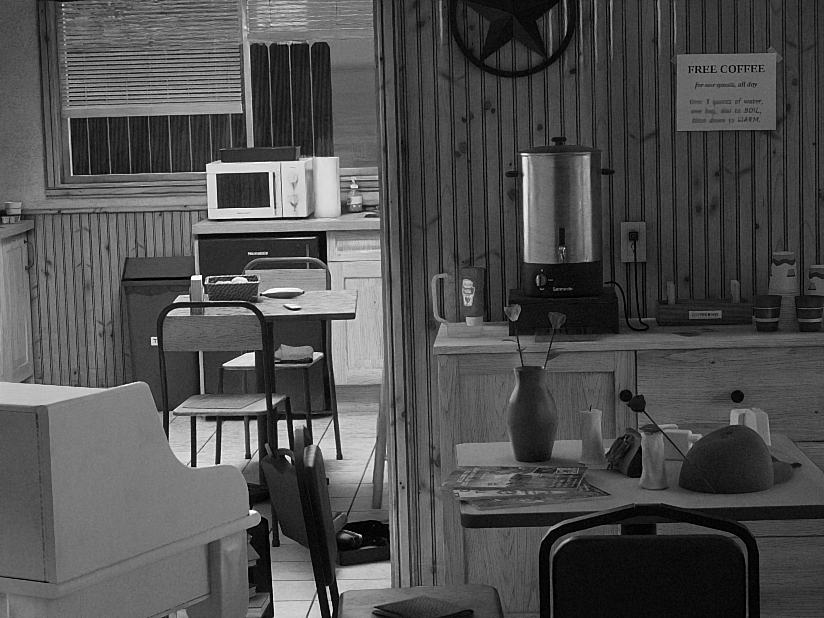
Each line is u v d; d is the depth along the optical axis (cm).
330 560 418.7
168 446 374.2
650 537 348.2
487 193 594.3
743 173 589.4
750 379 545.3
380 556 672.6
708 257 593.0
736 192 590.4
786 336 546.1
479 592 447.6
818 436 546.1
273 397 727.4
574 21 585.8
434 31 589.5
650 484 414.5
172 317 694.5
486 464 446.2
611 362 546.9
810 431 546.1
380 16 588.7
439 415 553.2
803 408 545.4
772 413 546.1
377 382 949.1
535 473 425.7
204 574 394.5
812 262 591.3
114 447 360.6
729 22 584.6
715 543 346.4
